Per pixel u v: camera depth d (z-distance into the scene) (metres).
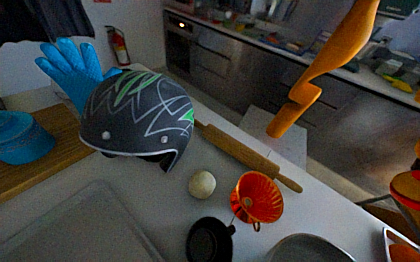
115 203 0.334
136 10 1.634
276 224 0.369
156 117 0.253
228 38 1.497
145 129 0.243
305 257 0.303
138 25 1.739
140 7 1.649
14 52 1.138
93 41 1.487
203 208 0.367
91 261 0.273
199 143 0.507
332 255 0.278
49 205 0.322
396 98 0.972
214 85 1.968
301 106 0.623
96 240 0.294
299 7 1.493
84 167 0.389
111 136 0.230
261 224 0.364
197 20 1.609
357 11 0.349
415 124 0.982
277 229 0.362
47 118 0.443
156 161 0.407
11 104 0.492
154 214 0.342
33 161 0.352
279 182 0.453
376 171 1.277
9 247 0.264
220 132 0.481
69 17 1.237
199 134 0.536
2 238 0.276
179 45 2.338
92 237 0.296
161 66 2.357
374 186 1.353
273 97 1.523
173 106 0.282
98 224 0.312
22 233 0.274
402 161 1.128
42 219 0.291
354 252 0.354
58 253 0.274
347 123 1.227
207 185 0.367
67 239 0.288
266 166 0.421
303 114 1.419
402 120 1.011
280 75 1.365
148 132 0.247
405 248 0.351
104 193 0.353
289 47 1.292
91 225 0.309
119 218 0.325
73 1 1.215
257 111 0.943
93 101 0.242
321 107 1.288
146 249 0.294
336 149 1.395
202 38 1.697
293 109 0.649
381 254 0.361
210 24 1.536
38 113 0.450
